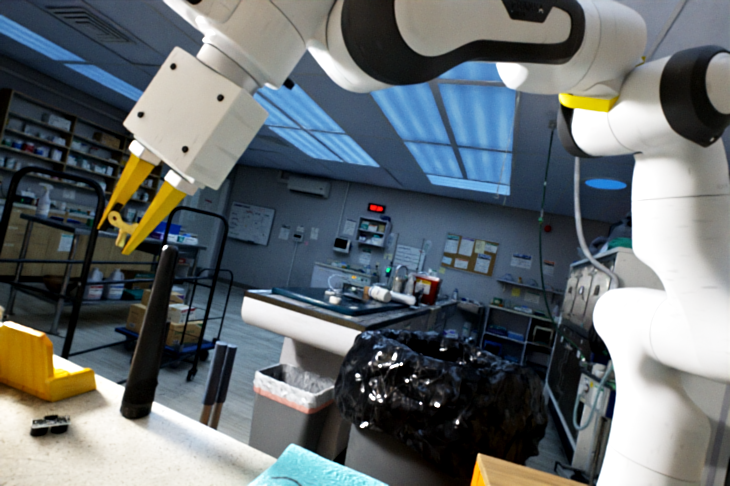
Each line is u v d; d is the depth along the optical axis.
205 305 5.605
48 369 0.513
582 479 2.404
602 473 0.590
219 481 0.439
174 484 0.417
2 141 4.528
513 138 3.497
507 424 1.070
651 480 0.526
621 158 3.403
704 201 0.510
